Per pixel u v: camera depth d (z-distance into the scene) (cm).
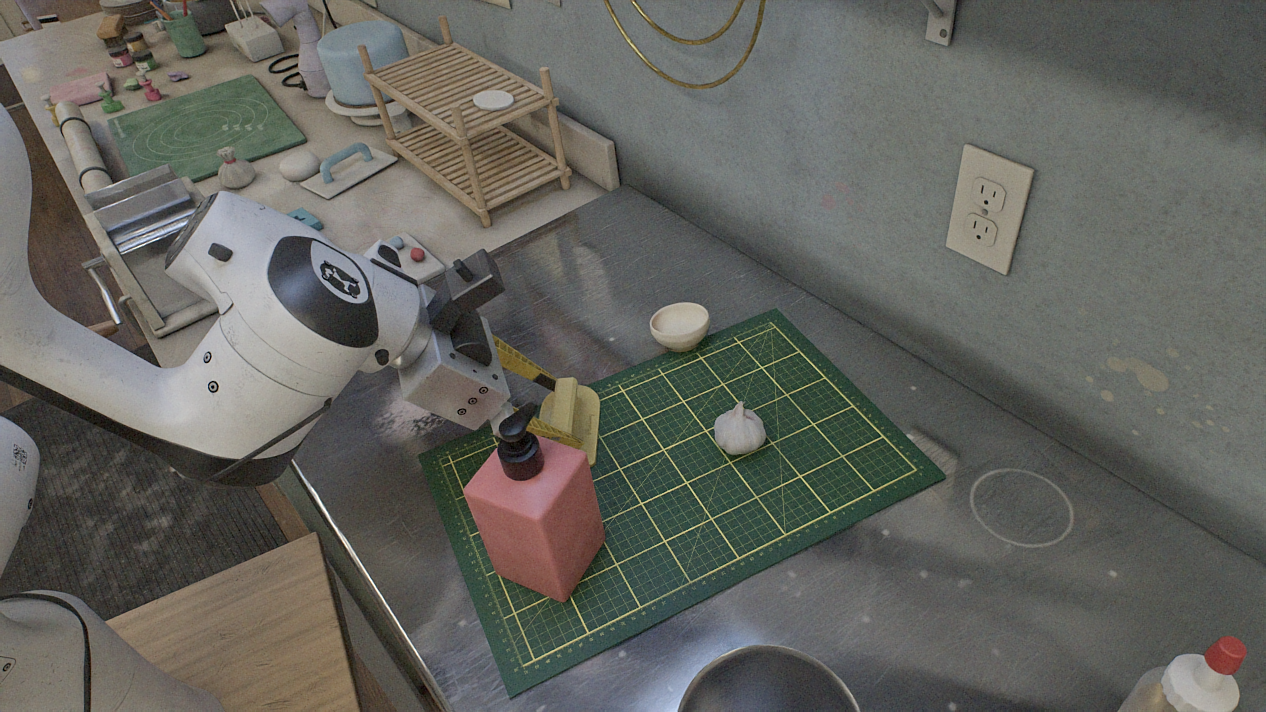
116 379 53.2
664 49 105.0
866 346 93.6
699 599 71.9
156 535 201.3
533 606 72.9
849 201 91.8
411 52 170.2
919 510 76.9
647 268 108.3
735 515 78.0
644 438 86.1
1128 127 63.4
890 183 85.6
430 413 92.4
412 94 128.7
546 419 88.7
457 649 71.0
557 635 70.7
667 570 74.3
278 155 151.7
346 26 155.0
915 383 88.7
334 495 84.9
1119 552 71.8
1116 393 76.2
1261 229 59.4
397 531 80.8
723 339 96.2
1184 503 76.2
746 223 109.4
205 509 205.8
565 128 132.6
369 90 150.3
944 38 71.7
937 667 65.9
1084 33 62.5
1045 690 63.8
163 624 89.0
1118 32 60.6
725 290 103.4
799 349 93.7
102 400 52.4
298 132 155.7
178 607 90.4
